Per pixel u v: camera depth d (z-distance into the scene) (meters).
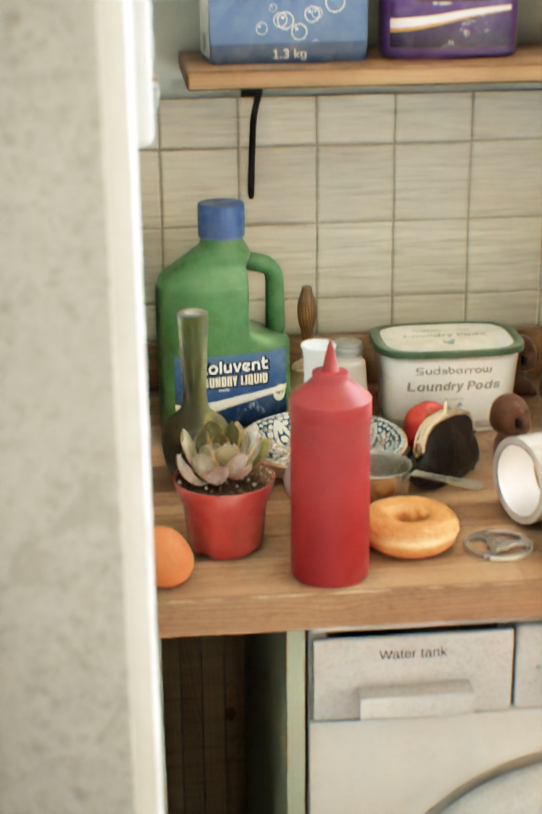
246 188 1.882
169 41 1.820
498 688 1.514
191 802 2.177
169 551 1.377
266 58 1.666
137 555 0.762
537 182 1.916
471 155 1.896
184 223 1.889
